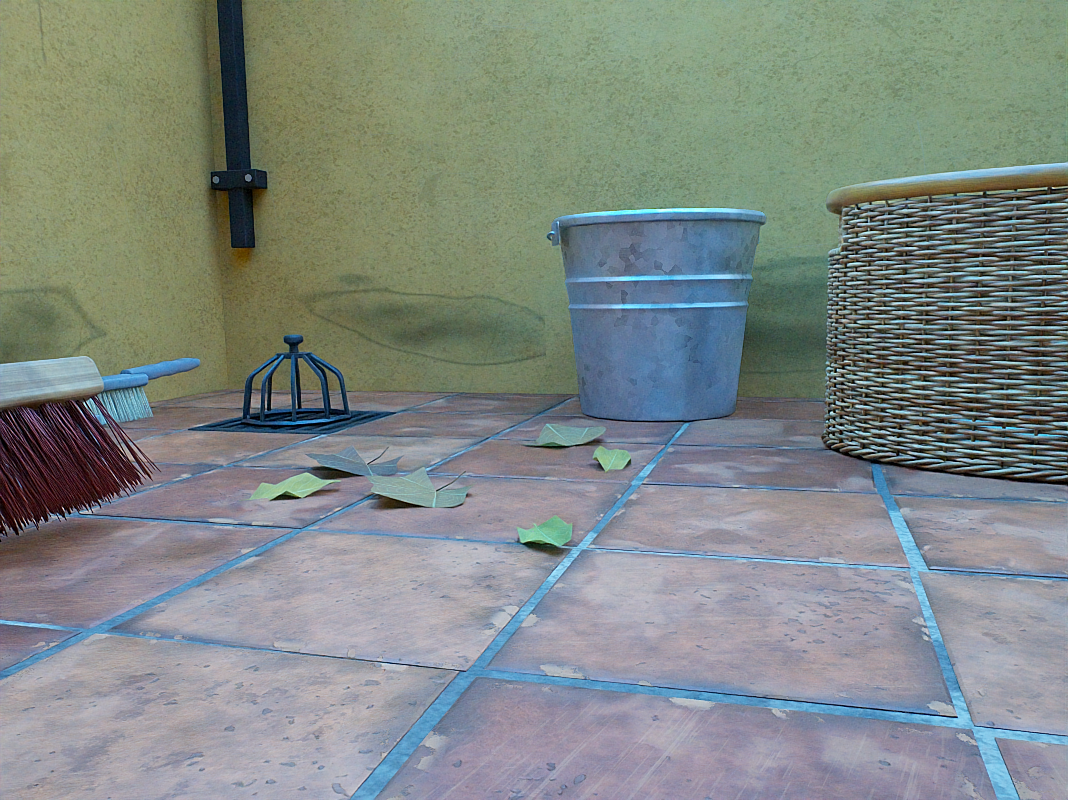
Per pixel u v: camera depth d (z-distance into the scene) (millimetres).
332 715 366
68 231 1300
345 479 832
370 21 1500
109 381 1225
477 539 626
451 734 348
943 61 1269
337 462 884
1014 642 428
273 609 492
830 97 1316
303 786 314
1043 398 757
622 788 309
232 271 1633
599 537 622
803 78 1323
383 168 1526
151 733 353
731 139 1362
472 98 1467
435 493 763
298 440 1061
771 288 1373
